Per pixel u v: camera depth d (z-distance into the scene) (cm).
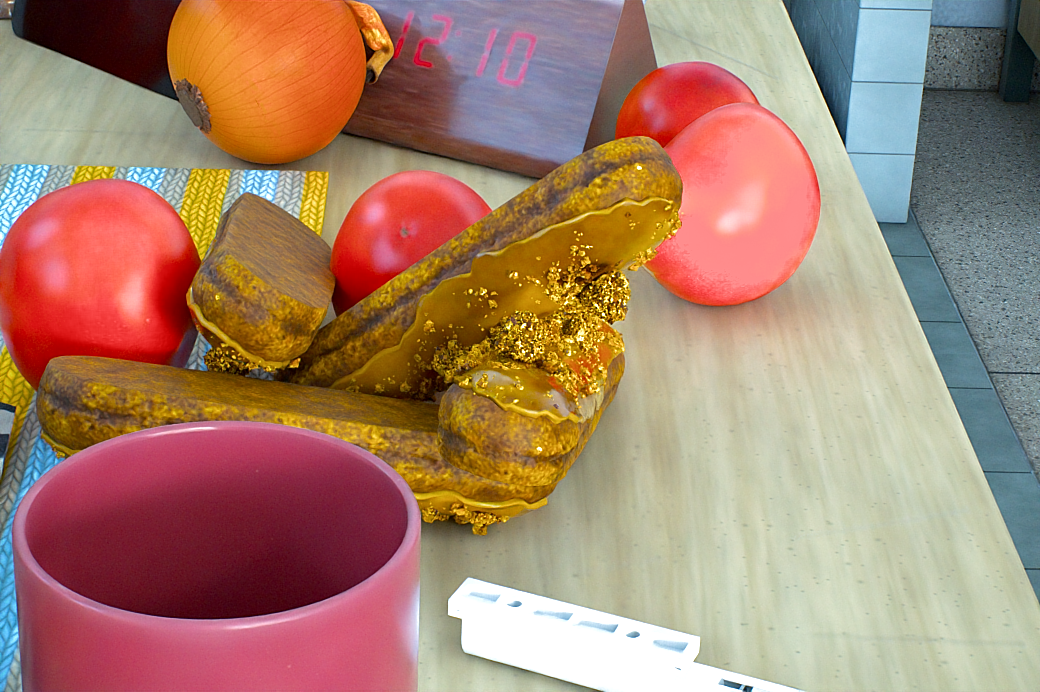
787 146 75.7
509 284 62.9
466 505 63.1
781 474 67.9
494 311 63.6
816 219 76.9
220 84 84.7
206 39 84.6
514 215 62.6
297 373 67.0
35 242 65.7
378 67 89.6
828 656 59.2
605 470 67.7
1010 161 333.2
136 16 96.4
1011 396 264.7
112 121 92.4
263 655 42.2
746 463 68.4
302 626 42.3
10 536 62.3
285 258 68.3
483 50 88.9
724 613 60.9
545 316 64.3
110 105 94.1
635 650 55.9
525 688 57.4
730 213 74.5
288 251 69.7
